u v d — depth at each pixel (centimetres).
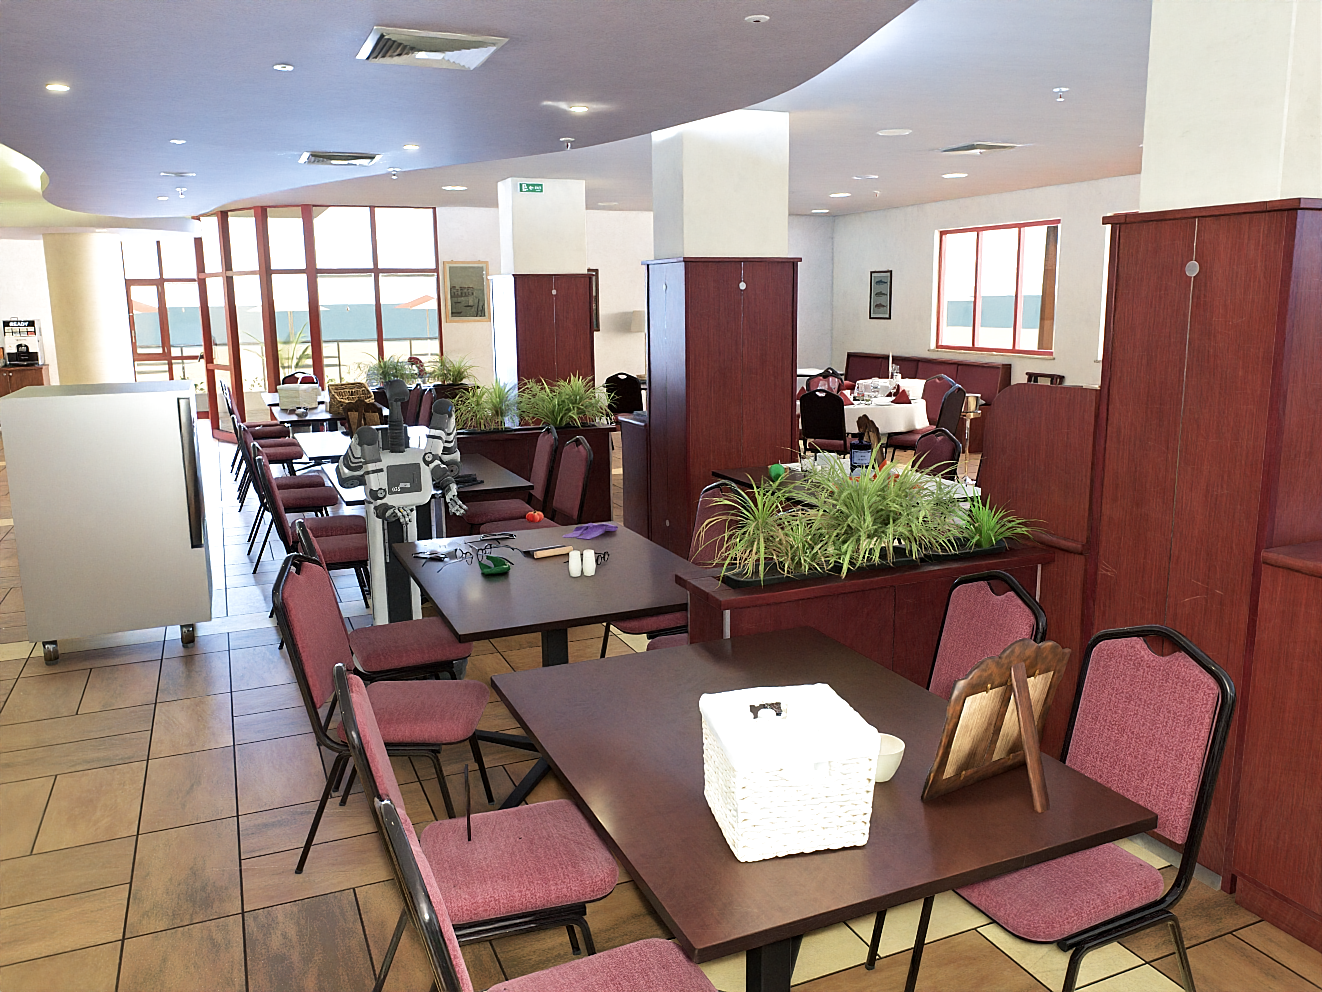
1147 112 297.7
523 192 919.0
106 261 1180.7
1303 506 277.3
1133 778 234.1
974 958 265.5
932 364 1220.3
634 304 1311.2
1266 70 263.3
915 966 246.1
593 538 412.4
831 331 1434.6
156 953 271.4
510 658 493.2
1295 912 270.6
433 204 1164.5
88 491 481.9
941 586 324.5
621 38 351.2
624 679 259.4
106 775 374.8
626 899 294.0
